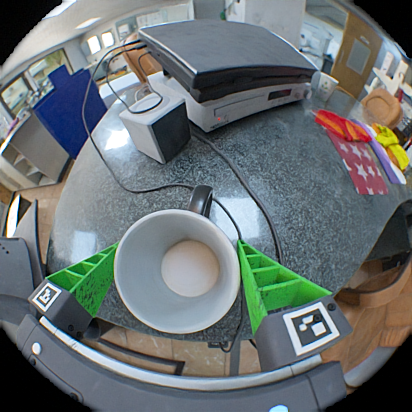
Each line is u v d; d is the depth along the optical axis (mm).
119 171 240
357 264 144
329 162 237
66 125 598
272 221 185
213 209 202
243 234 185
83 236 186
